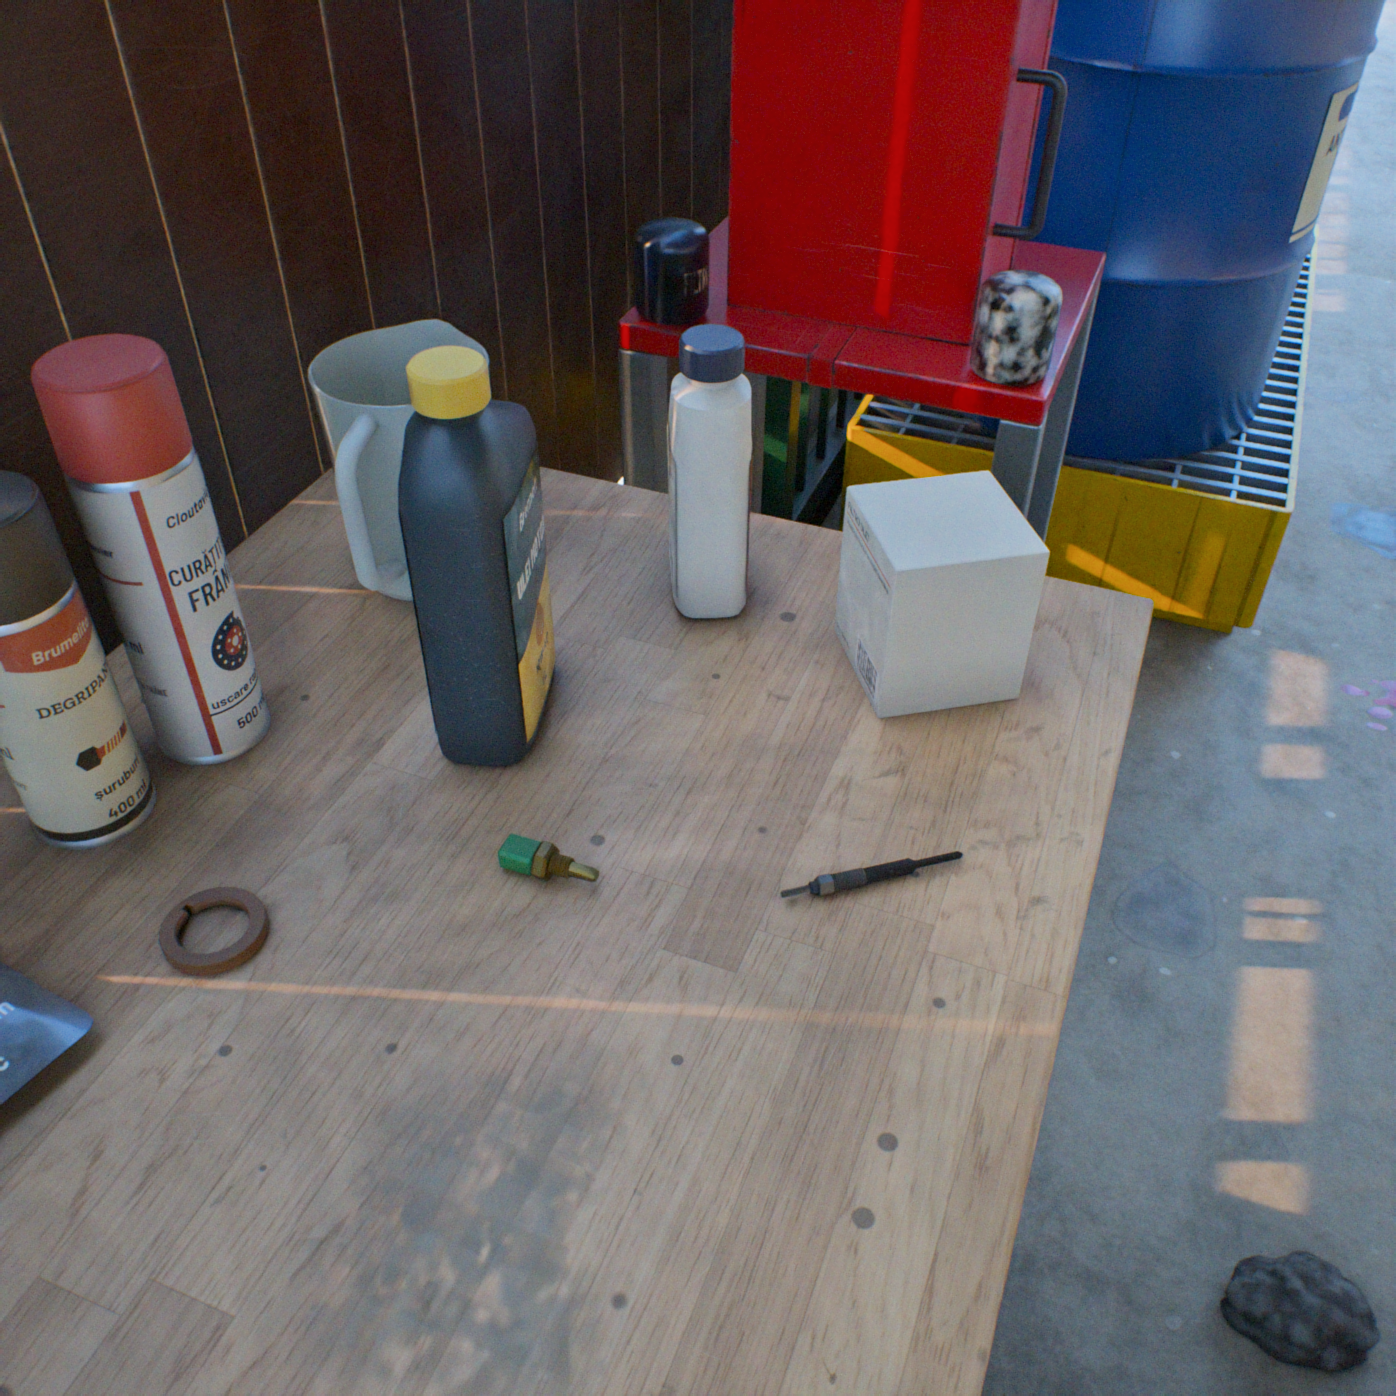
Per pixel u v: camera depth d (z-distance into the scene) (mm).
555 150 1476
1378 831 1913
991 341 1207
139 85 899
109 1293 523
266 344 1091
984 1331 514
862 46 1161
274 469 1142
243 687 745
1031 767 760
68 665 642
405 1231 544
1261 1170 1501
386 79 1155
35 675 632
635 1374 501
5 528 589
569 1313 518
